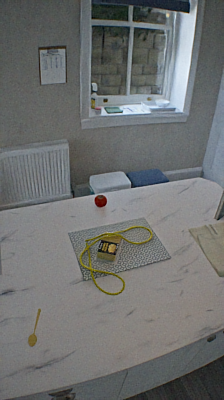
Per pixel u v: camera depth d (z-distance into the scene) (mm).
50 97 2153
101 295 943
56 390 675
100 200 1324
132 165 2882
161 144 2839
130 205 1377
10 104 2069
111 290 963
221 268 1032
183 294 951
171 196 1455
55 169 2452
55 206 1348
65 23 1810
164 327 842
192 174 3246
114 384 930
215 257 1091
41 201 2605
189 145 2975
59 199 2806
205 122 2848
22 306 886
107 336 814
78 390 839
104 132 2532
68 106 2257
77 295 939
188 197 1455
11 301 898
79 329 830
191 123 2796
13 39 1759
